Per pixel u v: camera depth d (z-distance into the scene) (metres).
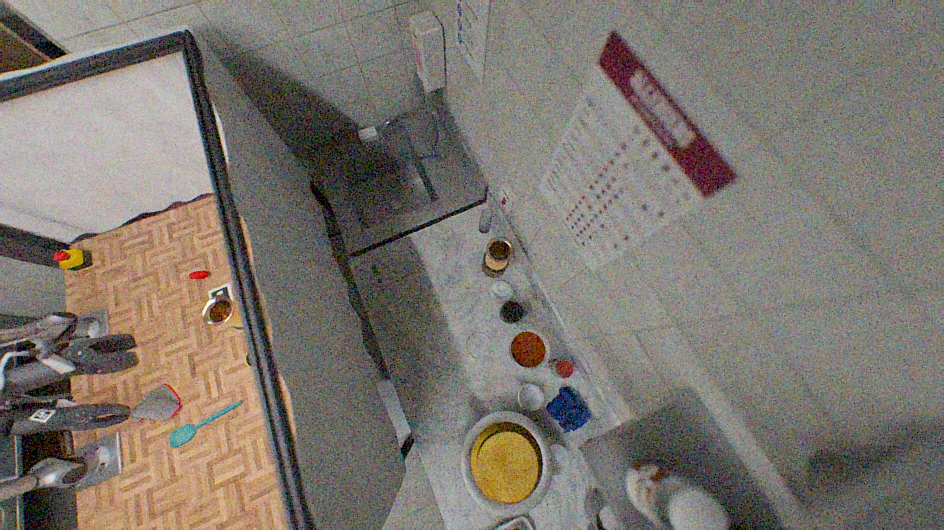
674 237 0.487
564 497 0.994
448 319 1.165
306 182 1.286
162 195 1.242
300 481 0.506
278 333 0.582
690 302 0.512
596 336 0.896
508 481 0.875
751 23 0.297
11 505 1.301
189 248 1.232
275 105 1.156
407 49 1.184
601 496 0.962
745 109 0.330
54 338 1.020
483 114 0.993
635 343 0.719
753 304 0.412
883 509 0.243
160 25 0.827
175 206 2.311
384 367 1.753
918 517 0.242
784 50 0.283
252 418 1.047
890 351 0.301
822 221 0.309
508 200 1.020
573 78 0.550
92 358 0.757
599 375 0.995
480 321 1.163
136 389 1.073
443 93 1.296
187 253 1.226
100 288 1.181
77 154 0.973
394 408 1.689
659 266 0.544
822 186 0.298
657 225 0.505
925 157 0.235
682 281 0.510
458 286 1.202
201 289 1.182
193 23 0.852
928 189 0.240
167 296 1.173
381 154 1.488
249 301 0.577
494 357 1.124
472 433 0.943
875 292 0.294
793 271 0.351
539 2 0.550
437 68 1.117
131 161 1.053
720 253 0.426
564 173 0.694
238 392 1.071
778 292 0.376
